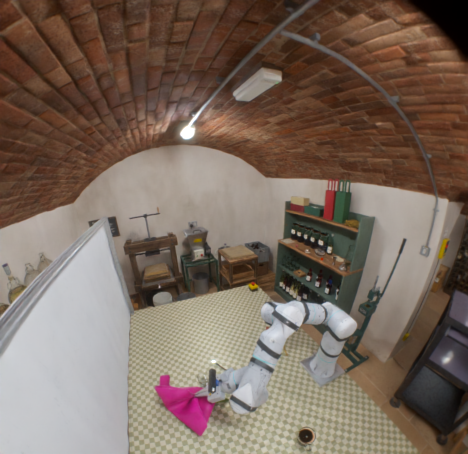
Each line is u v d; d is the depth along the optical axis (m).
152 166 2.754
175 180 2.926
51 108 0.569
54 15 0.189
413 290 1.289
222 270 3.087
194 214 3.225
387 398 1.289
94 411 0.603
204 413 0.901
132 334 1.531
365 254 1.721
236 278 2.817
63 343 0.558
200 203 3.176
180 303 1.875
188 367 1.213
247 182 3.229
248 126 1.637
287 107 1.092
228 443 0.771
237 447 0.748
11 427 0.237
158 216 3.084
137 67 0.570
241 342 1.364
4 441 0.204
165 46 0.488
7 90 0.324
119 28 0.332
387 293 1.567
